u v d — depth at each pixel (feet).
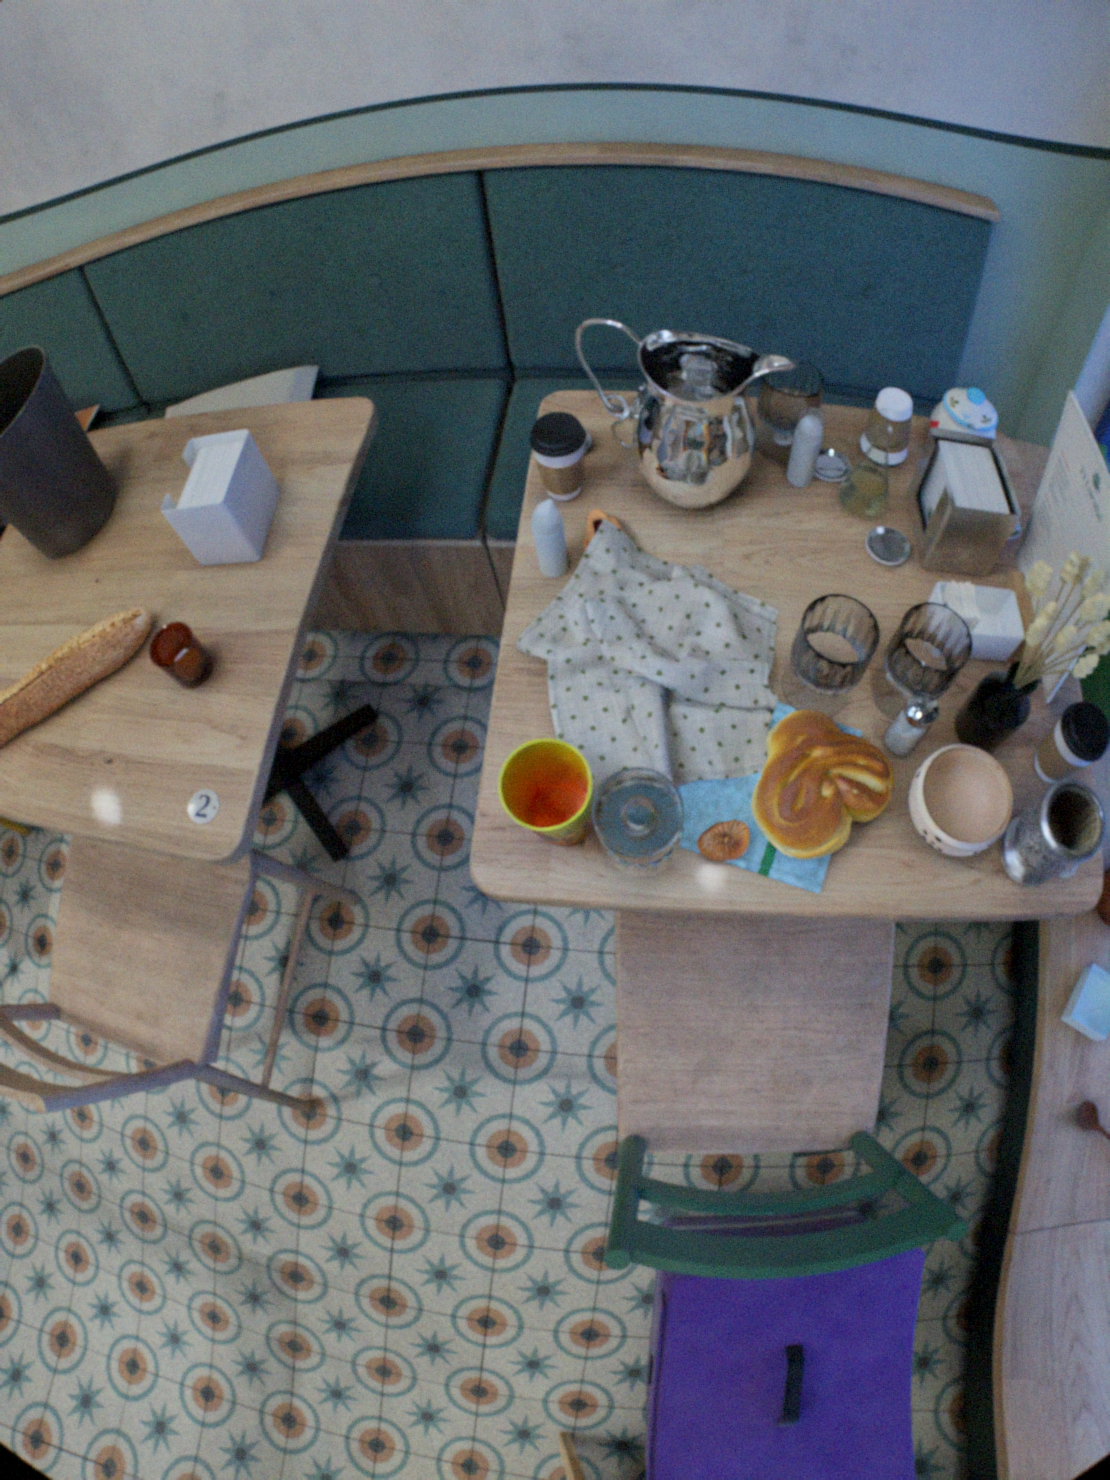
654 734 2.545
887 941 3.211
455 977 4.785
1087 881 2.301
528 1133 4.344
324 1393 3.514
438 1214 4.146
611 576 2.876
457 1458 3.291
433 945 4.880
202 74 2.770
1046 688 2.565
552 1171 4.231
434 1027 4.662
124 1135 4.389
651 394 2.606
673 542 3.005
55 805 2.772
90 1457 3.347
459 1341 3.720
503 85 2.981
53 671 2.837
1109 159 2.633
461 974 4.790
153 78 2.767
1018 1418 2.098
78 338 4.348
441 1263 3.994
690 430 2.608
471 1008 4.697
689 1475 2.210
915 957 4.558
